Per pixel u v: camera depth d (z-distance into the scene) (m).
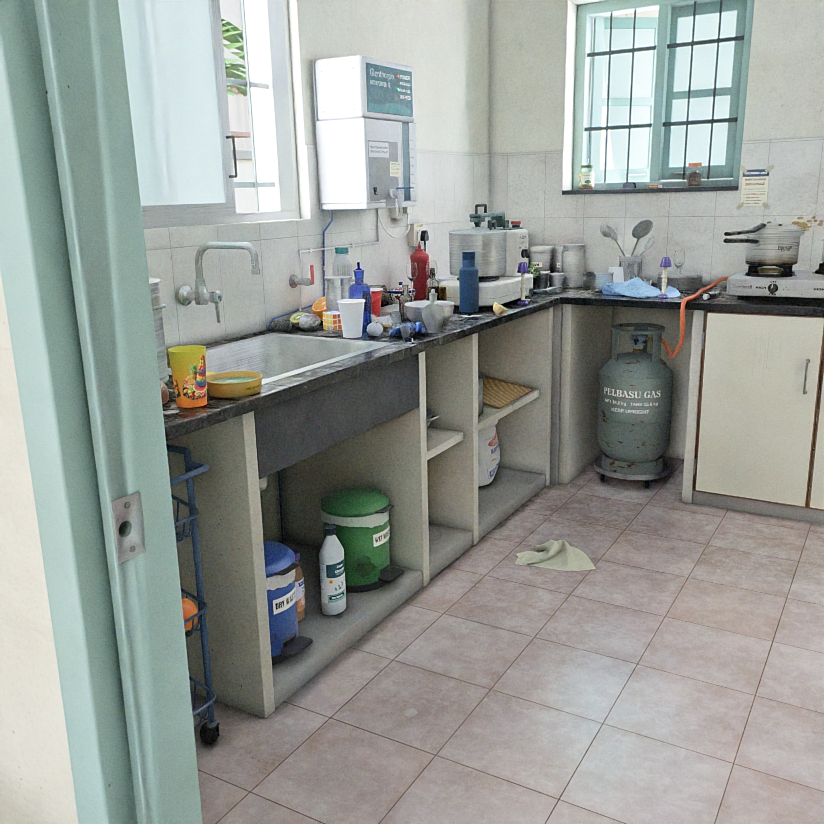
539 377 3.653
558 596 2.752
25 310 0.742
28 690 0.892
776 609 2.643
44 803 0.927
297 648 2.277
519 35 4.018
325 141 2.980
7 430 0.805
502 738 2.054
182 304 2.532
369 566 2.665
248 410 1.917
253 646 2.112
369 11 3.214
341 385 2.283
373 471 2.828
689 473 3.491
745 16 3.690
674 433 4.084
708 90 3.829
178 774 0.930
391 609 2.667
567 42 3.921
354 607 2.585
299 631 2.452
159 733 0.897
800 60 3.471
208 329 2.640
